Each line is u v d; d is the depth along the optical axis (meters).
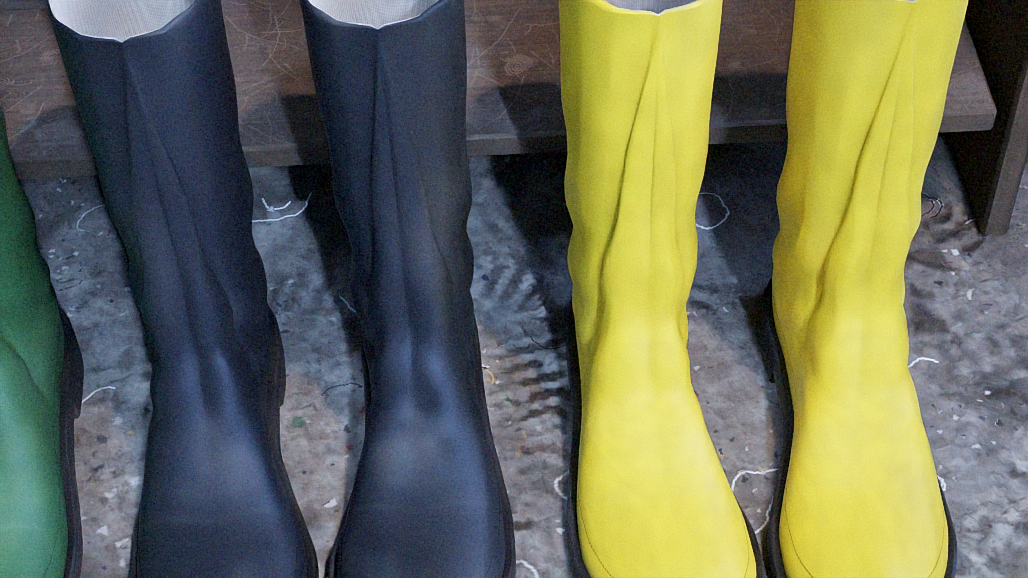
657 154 0.935
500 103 1.176
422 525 1.023
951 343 1.179
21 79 1.206
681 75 0.903
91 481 1.120
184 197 0.947
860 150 0.950
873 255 0.996
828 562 1.007
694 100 0.922
